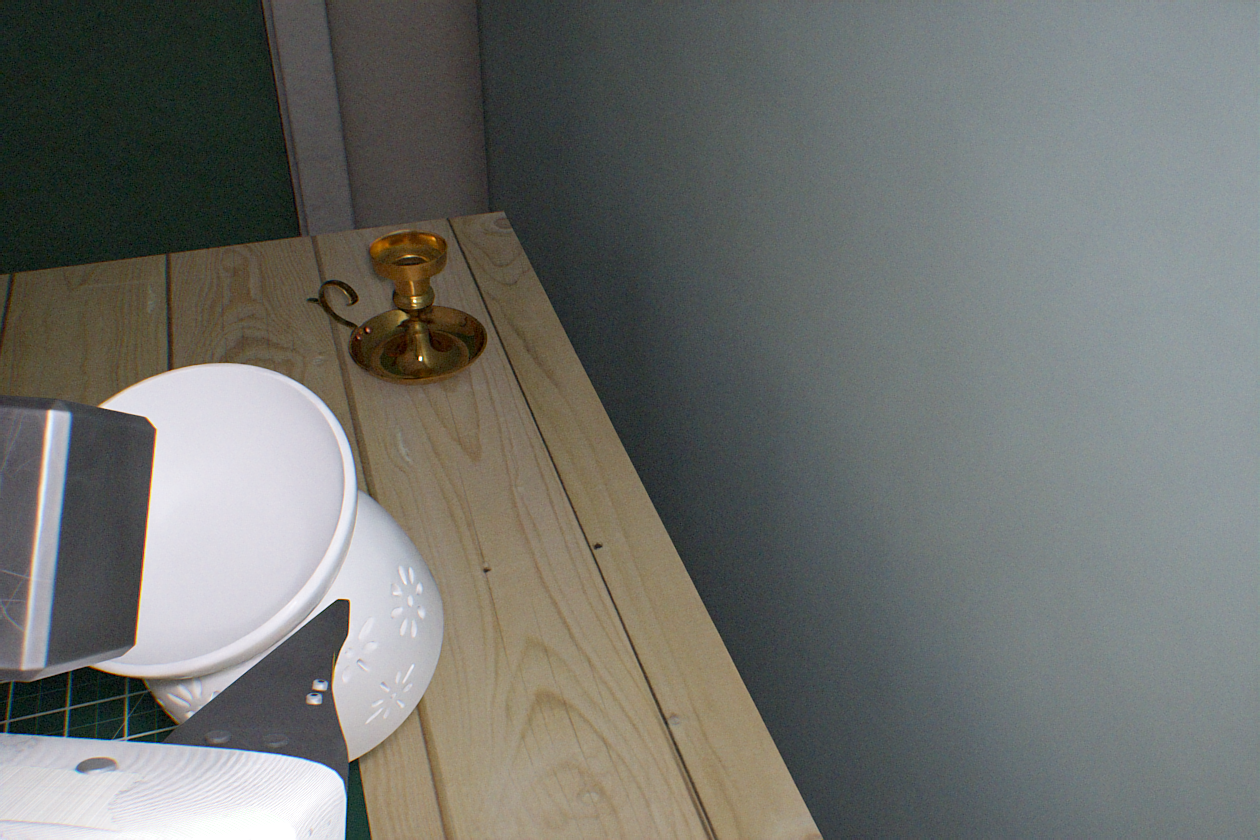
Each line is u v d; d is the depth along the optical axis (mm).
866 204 568
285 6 1286
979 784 563
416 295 737
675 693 559
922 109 506
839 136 582
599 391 1137
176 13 1272
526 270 876
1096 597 451
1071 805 492
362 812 501
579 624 594
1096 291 419
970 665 552
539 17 1101
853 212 582
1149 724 434
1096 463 437
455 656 575
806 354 665
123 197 1367
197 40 1294
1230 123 349
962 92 476
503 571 623
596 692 559
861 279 587
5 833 160
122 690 551
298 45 1314
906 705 623
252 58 1323
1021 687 513
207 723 215
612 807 509
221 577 352
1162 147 377
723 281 768
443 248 739
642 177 892
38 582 125
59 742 190
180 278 858
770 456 744
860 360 603
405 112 1413
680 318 865
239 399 356
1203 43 353
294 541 354
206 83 1323
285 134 1382
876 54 535
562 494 673
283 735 209
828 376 643
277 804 177
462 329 797
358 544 364
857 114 561
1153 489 409
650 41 821
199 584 351
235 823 171
